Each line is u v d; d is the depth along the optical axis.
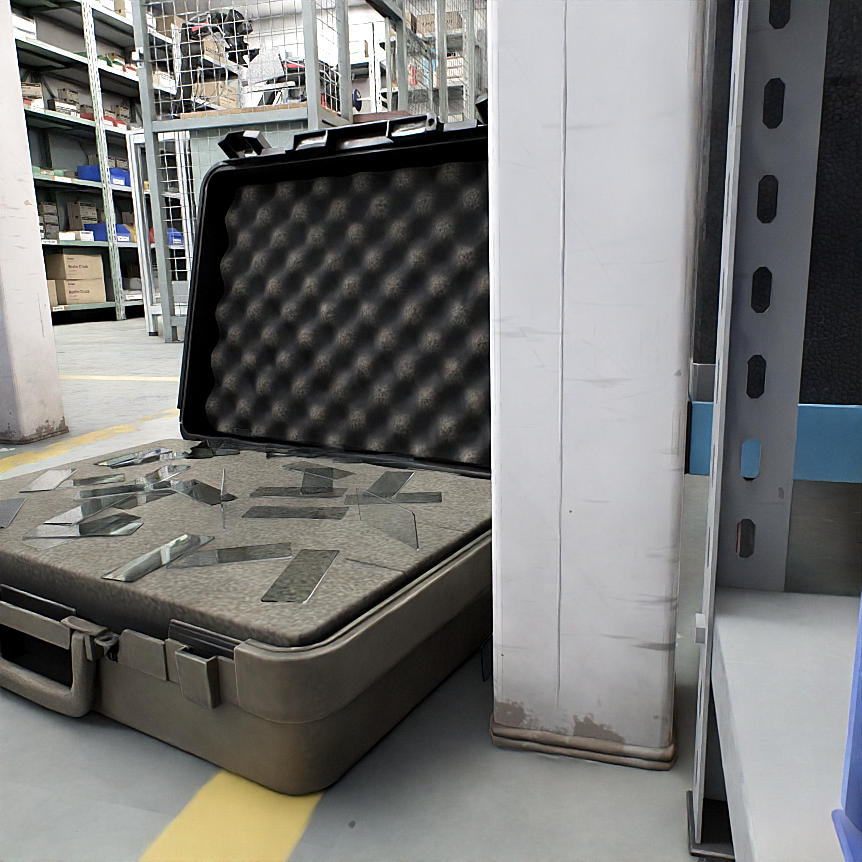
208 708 0.404
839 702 0.259
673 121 0.341
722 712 0.280
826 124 0.475
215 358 0.863
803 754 0.232
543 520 0.399
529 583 0.408
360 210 0.784
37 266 1.271
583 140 0.354
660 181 0.348
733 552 0.350
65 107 4.463
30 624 0.467
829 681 0.272
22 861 0.355
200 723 0.411
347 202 0.783
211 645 0.393
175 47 5.337
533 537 0.402
